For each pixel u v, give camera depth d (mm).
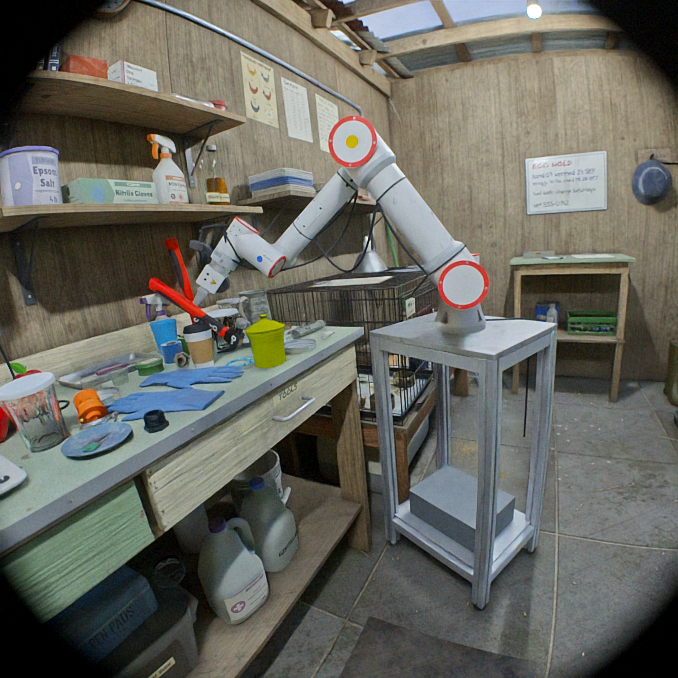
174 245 1028
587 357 2554
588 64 2031
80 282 912
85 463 473
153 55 1027
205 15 1180
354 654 940
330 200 1024
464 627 984
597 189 2231
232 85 1339
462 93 2453
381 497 1615
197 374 783
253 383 730
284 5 1512
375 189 856
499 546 1096
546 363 1019
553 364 1027
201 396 660
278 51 1562
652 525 1210
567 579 1079
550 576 1104
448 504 1179
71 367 881
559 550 1200
